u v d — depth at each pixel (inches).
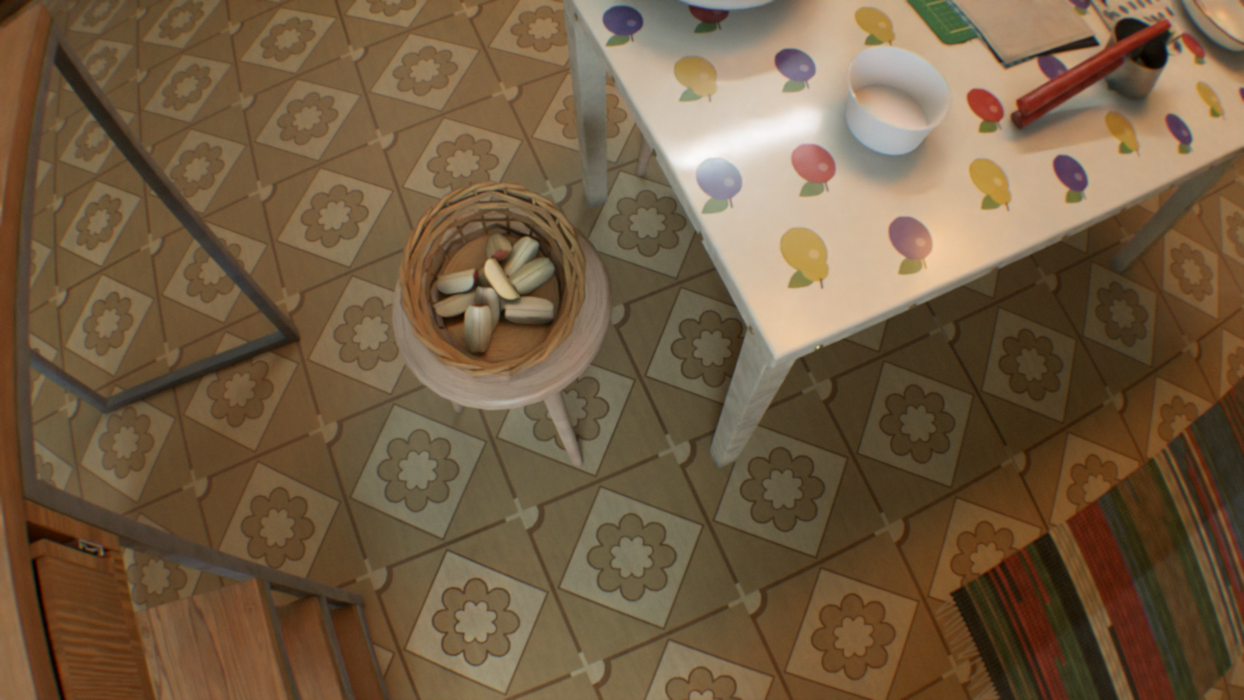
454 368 42.09
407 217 65.64
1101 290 63.19
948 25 34.90
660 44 34.28
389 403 60.05
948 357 61.08
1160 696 50.60
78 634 19.99
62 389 60.50
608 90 70.03
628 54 34.08
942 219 31.17
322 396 60.26
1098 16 35.99
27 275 23.15
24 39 24.99
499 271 41.67
